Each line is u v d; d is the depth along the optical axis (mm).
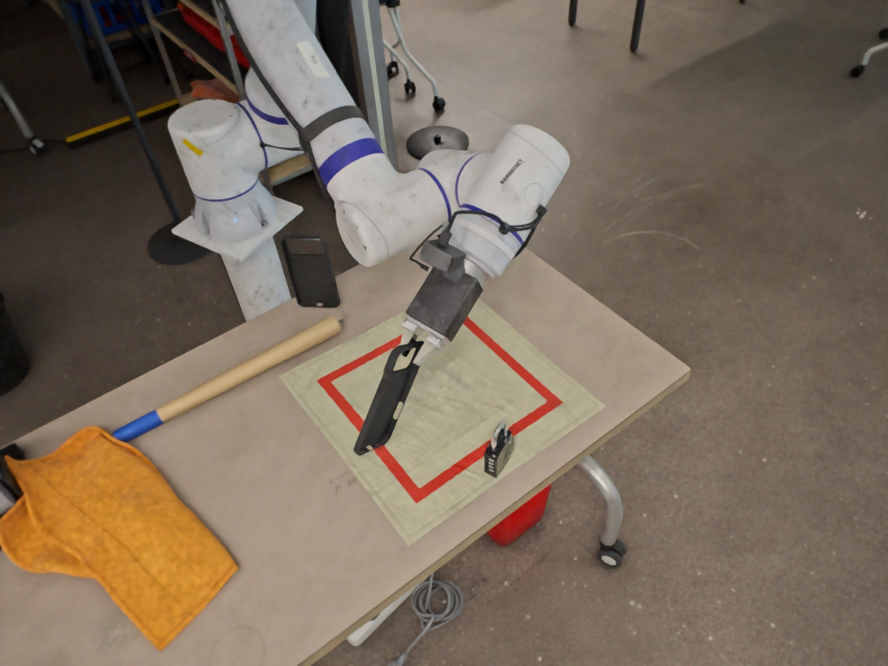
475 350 1189
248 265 1723
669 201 2625
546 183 893
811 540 1670
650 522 1723
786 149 2827
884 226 2463
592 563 1657
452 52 3591
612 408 1092
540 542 1700
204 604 901
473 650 1532
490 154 936
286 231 2612
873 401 1942
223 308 2335
